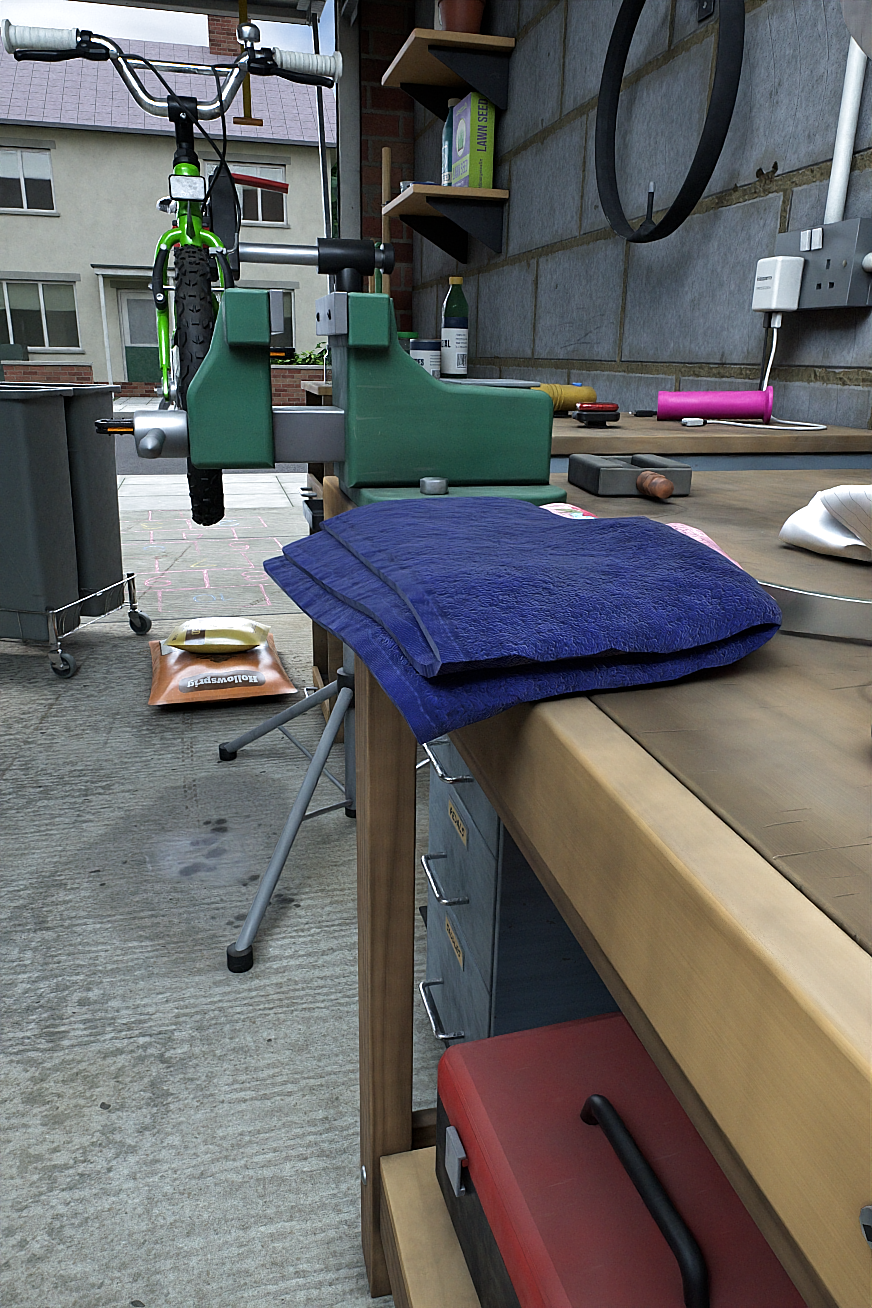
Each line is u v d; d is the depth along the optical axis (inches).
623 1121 30.55
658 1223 25.81
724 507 25.18
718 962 6.97
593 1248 26.18
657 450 33.84
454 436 23.36
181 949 61.79
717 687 11.42
